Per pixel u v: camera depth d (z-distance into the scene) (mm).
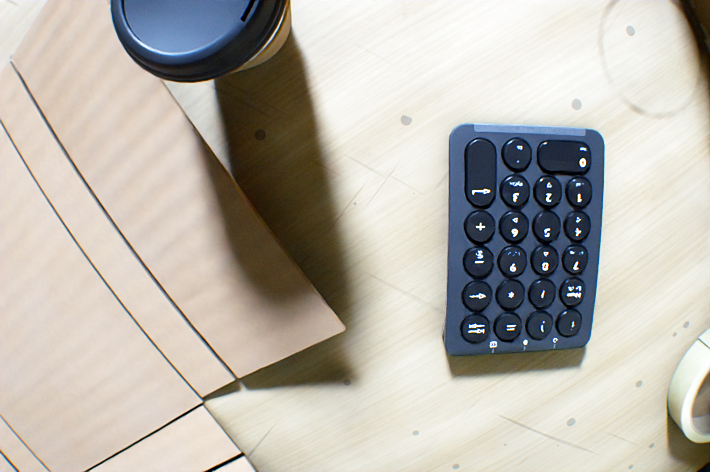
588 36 250
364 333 294
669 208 275
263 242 246
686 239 280
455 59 254
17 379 303
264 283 256
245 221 244
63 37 226
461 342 279
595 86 257
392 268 284
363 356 298
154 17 150
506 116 262
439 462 320
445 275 285
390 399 306
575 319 275
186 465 312
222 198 242
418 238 279
